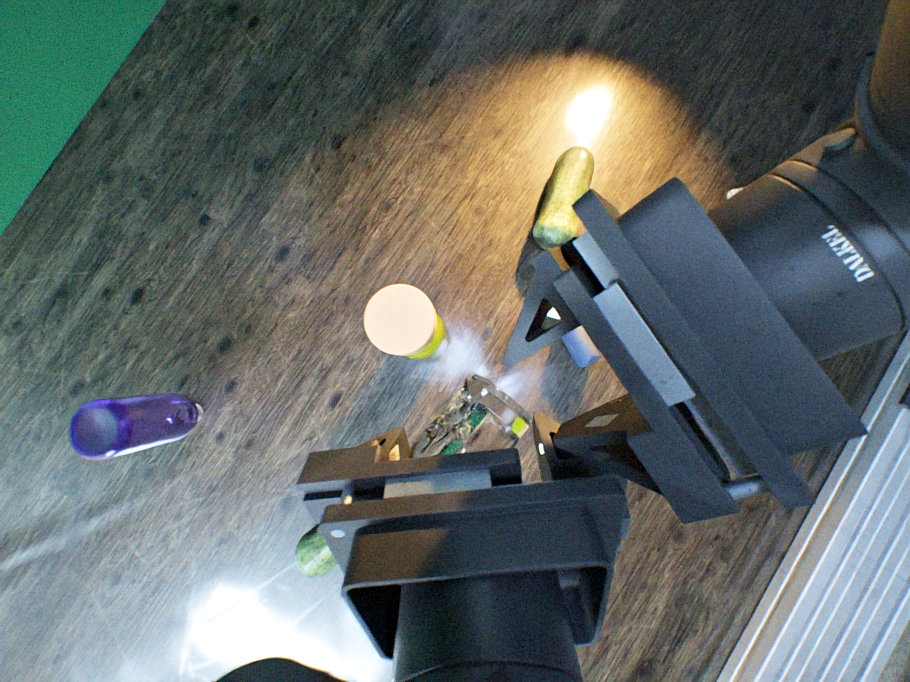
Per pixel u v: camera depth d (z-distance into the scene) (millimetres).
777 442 96
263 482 481
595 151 504
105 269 506
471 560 107
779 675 418
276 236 504
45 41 449
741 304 92
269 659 54
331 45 523
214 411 489
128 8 500
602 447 140
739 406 95
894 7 57
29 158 494
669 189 95
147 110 521
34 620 474
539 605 103
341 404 486
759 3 515
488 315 491
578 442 141
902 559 421
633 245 101
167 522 480
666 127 505
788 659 418
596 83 511
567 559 104
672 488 108
